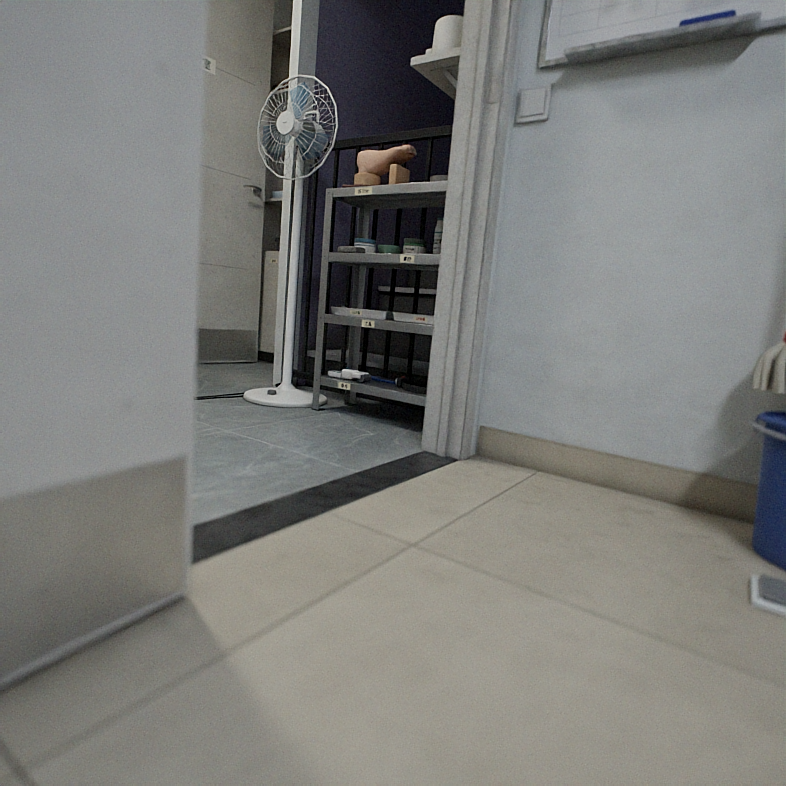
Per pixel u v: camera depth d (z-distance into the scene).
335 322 1.904
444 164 3.227
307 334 2.332
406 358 2.521
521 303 1.445
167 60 0.558
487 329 1.496
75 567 0.557
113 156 0.525
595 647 0.673
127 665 0.566
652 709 0.570
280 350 2.390
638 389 1.295
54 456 0.521
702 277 1.198
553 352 1.407
